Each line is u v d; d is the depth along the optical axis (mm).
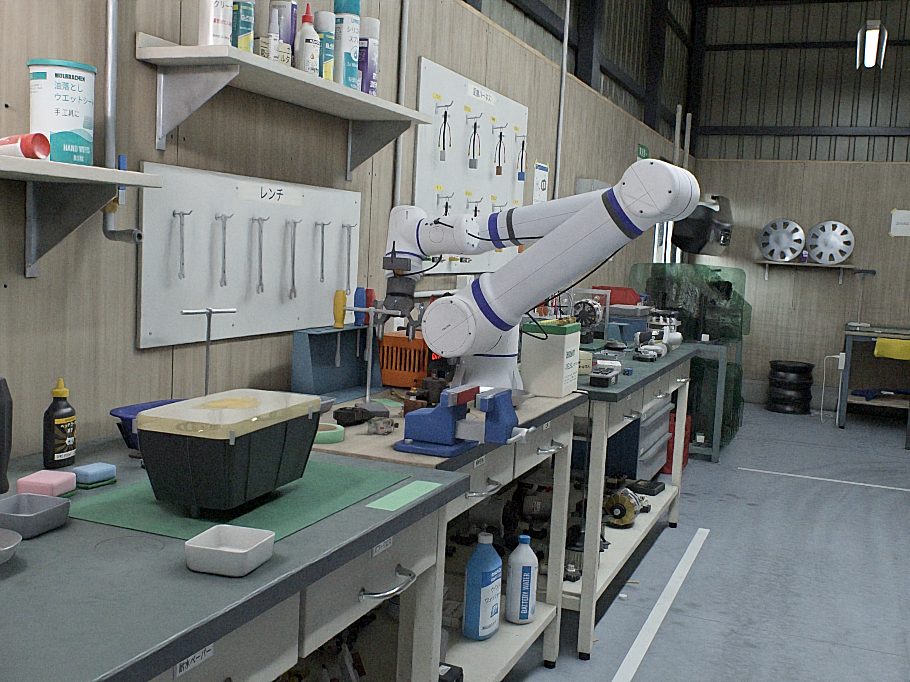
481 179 3722
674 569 3945
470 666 2478
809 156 8403
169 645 994
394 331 2873
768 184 8403
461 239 2492
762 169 8413
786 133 8412
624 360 3773
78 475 1551
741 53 8550
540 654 3054
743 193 8486
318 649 2480
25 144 1457
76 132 1601
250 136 2313
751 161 8442
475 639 2642
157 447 1377
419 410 2009
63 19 1747
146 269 1993
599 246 2320
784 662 3090
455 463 1929
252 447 1404
